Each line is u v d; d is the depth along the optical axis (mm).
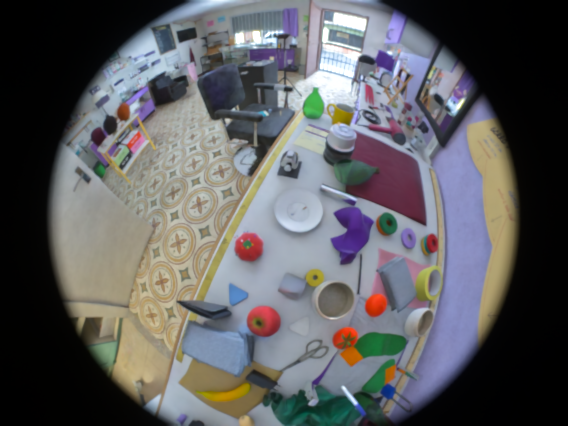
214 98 968
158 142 1916
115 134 1008
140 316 949
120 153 1255
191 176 1590
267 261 390
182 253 1259
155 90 2200
